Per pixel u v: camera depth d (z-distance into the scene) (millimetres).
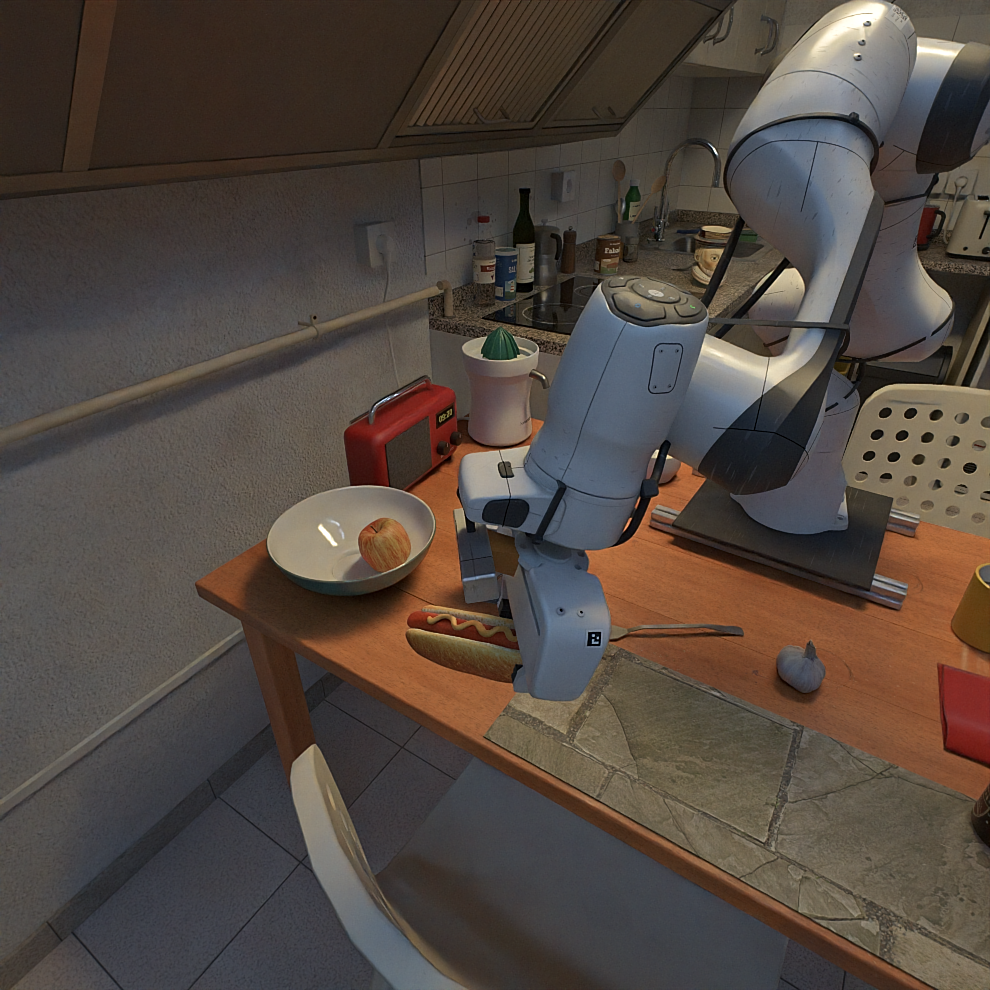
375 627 880
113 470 1032
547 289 1825
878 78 482
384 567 933
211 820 1405
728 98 2613
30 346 882
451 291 1570
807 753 705
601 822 656
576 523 435
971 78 529
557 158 1906
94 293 932
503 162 1682
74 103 612
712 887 604
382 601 926
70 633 1050
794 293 869
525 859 897
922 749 712
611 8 1148
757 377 437
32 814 1086
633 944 807
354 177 1280
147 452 1073
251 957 1179
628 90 1549
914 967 530
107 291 946
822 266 468
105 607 1090
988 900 575
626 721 742
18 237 834
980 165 2287
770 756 702
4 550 929
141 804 1280
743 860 606
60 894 1179
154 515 1118
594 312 389
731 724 738
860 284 461
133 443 1048
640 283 402
